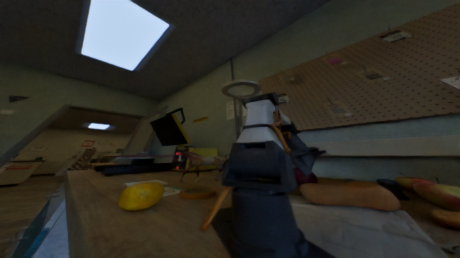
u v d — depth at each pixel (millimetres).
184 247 129
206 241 138
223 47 1565
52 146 5379
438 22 535
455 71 433
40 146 5179
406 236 142
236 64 1558
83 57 1701
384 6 760
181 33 1381
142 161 825
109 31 1345
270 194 139
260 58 1295
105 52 1615
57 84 1968
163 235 149
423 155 378
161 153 1493
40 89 1820
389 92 509
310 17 1153
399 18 669
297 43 1067
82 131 6215
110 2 1092
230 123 1036
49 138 5448
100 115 4106
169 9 1153
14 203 1975
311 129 624
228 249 122
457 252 114
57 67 1887
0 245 1034
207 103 1468
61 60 1751
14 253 487
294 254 108
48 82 1916
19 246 503
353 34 786
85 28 1307
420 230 153
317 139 598
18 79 1739
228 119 1078
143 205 214
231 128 997
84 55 1656
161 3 1107
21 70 1806
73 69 1933
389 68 553
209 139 1090
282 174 148
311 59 882
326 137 581
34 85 1804
